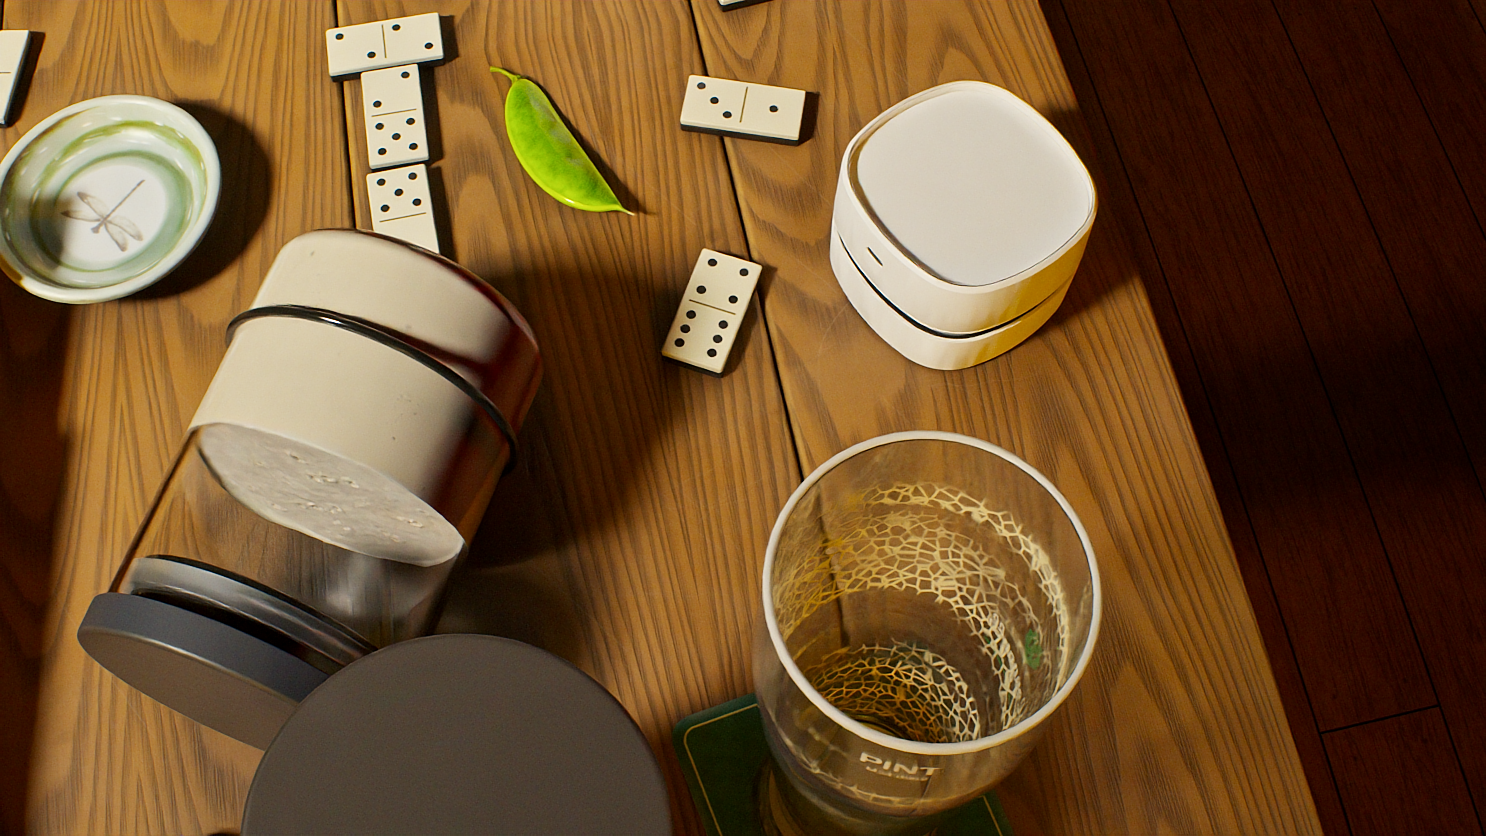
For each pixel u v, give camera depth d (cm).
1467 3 201.9
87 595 57.5
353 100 67.4
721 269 63.1
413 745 40.1
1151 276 181.8
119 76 67.9
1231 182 187.9
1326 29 198.9
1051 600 40.1
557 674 41.0
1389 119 192.9
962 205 59.0
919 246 58.2
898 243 58.2
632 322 62.9
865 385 61.9
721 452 60.5
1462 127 192.7
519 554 58.6
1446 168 189.8
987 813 54.5
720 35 69.2
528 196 65.4
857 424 61.1
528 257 64.1
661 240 64.6
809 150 66.6
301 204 65.1
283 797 39.4
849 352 62.5
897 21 69.8
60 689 55.9
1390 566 166.7
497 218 64.9
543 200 65.3
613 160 66.2
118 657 49.7
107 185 64.4
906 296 58.9
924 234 58.4
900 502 41.3
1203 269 182.4
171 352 62.0
